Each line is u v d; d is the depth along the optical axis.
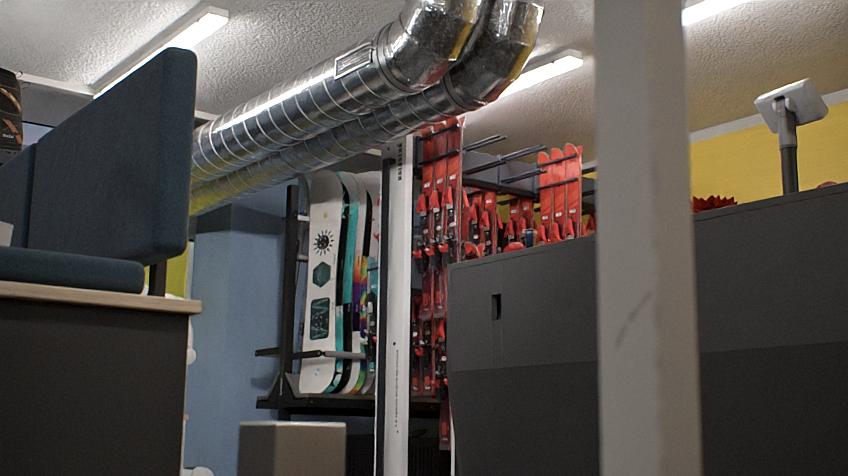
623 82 0.786
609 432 0.753
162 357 1.575
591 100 6.178
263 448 1.129
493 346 2.819
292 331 6.557
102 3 4.898
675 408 0.728
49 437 1.458
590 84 5.905
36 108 6.462
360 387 6.421
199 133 5.975
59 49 5.481
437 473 6.631
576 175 6.192
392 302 5.702
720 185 6.548
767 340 2.135
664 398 0.723
